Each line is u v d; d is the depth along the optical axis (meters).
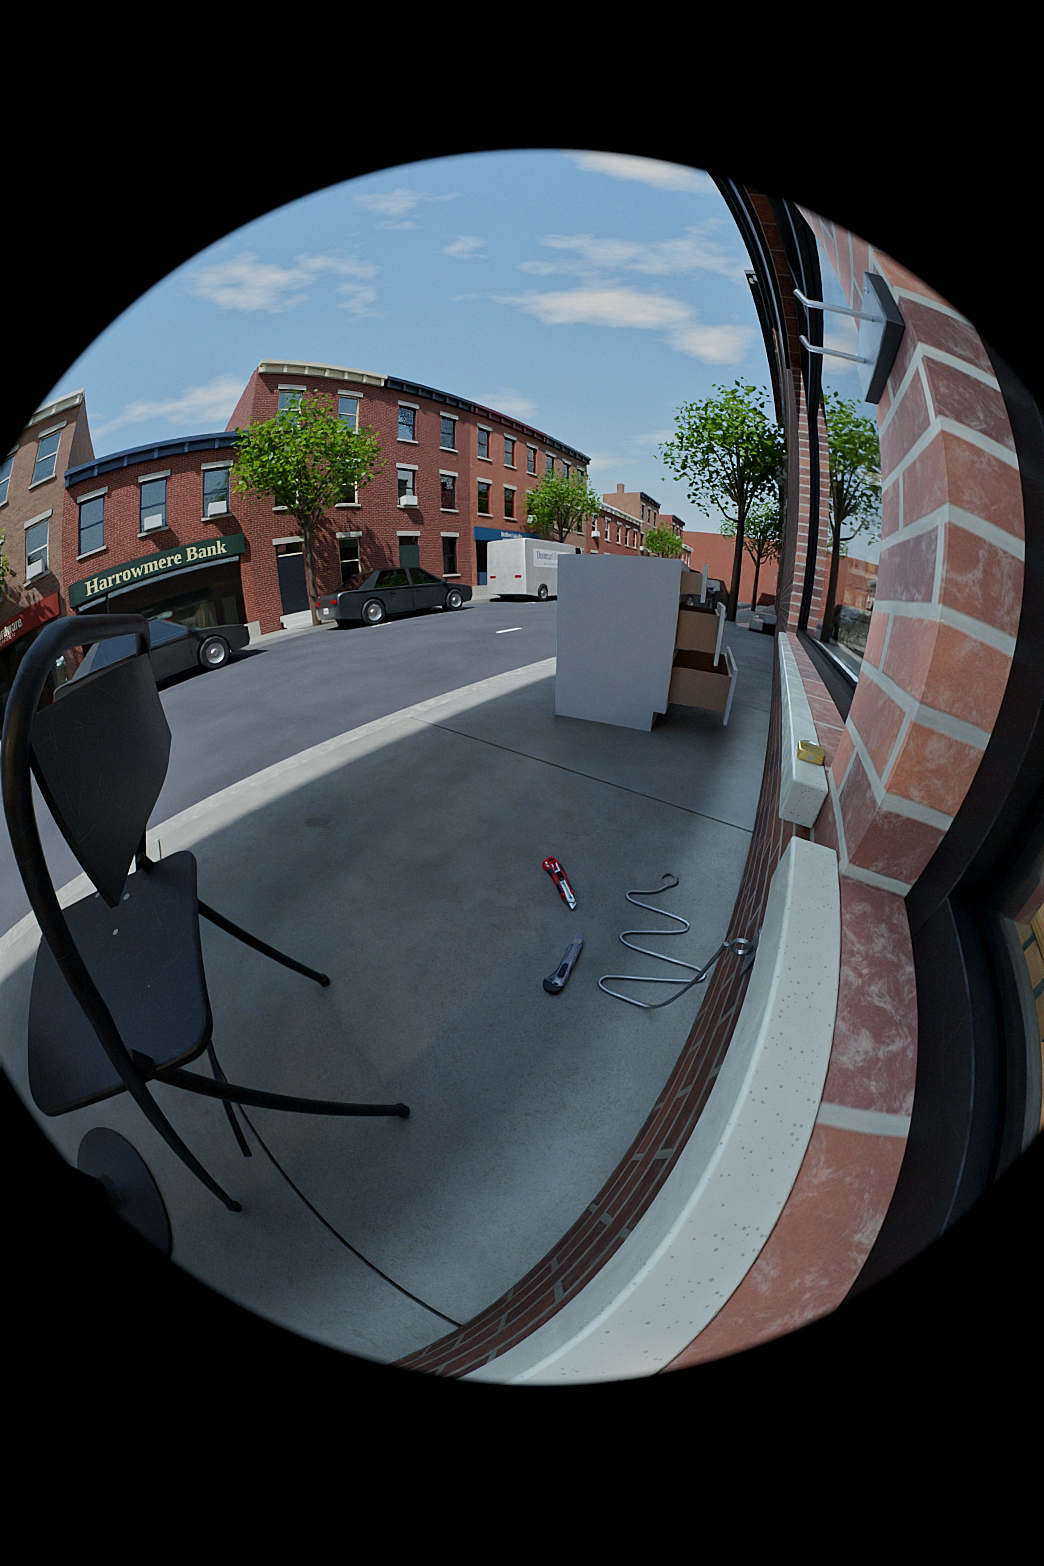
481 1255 0.192
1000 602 0.084
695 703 1.703
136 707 0.188
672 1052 0.532
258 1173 0.219
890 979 0.141
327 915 0.806
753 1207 0.056
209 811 1.155
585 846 1.078
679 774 1.452
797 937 0.189
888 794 0.186
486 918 0.841
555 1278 0.116
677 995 0.552
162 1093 0.253
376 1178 0.295
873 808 0.203
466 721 1.947
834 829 0.287
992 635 0.097
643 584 1.507
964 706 0.129
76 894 0.568
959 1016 0.072
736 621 8.838
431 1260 0.169
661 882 0.939
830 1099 0.092
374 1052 0.518
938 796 0.159
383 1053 0.520
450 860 1.019
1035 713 0.069
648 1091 0.468
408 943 0.762
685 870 0.974
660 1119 0.353
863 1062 0.102
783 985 0.161
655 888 0.921
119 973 0.171
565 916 0.849
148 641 0.253
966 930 0.107
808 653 1.230
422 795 1.314
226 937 0.677
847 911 0.199
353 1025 0.561
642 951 0.745
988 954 0.083
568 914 0.855
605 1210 0.223
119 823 0.132
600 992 0.665
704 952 0.731
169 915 0.263
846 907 0.202
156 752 0.222
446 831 1.135
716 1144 0.094
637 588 1.527
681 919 0.815
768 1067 0.120
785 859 0.275
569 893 0.899
